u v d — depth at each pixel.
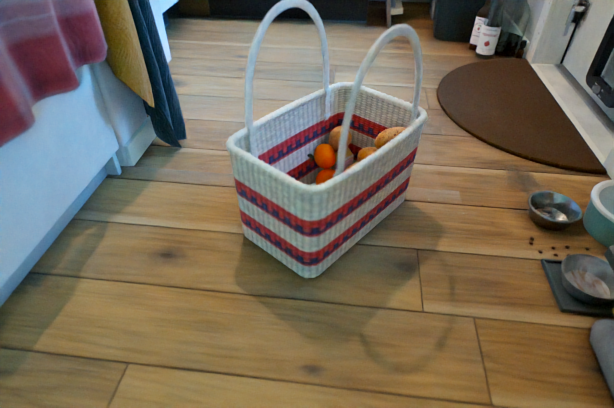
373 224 1.042
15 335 0.825
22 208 0.842
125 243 1.017
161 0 1.890
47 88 0.784
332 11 2.272
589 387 0.749
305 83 1.704
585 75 1.649
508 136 1.373
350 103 0.707
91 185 1.154
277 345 0.810
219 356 0.793
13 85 0.684
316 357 0.792
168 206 1.121
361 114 1.117
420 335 0.828
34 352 0.798
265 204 0.881
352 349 0.804
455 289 0.914
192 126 1.440
